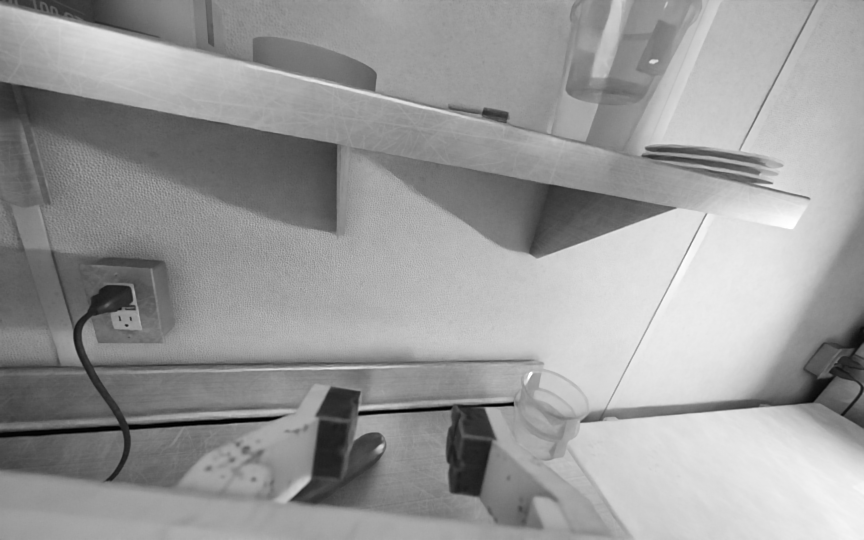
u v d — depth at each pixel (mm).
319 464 79
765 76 591
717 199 288
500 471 77
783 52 579
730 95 589
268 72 171
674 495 619
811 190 748
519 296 661
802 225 792
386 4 409
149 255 460
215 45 326
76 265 442
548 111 517
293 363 593
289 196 473
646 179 260
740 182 287
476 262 601
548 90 503
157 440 505
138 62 157
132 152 406
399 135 200
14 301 442
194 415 554
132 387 508
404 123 198
